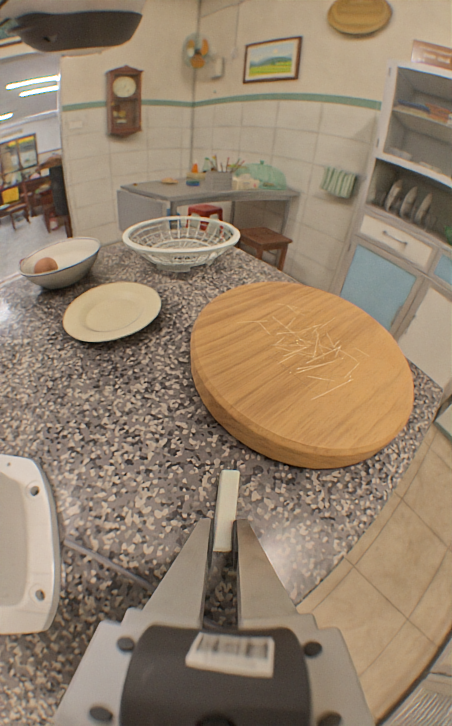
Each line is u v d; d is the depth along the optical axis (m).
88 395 0.230
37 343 0.274
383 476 0.187
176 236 0.511
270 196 1.531
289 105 1.209
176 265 0.388
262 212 2.011
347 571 0.714
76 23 0.051
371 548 0.766
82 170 1.772
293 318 0.271
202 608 0.087
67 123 1.353
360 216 1.047
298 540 0.156
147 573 0.136
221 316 0.264
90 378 0.244
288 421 0.185
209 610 0.121
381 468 0.193
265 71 1.097
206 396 0.215
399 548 0.747
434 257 0.843
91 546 0.143
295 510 0.171
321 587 0.682
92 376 0.246
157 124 1.814
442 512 0.822
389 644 0.461
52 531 0.139
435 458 1.025
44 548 0.128
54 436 0.198
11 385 0.230
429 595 0.567
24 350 0.265
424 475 0.966
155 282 0.371
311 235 1.758
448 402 1.121
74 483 0.174
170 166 2.250
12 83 1.783
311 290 0.317
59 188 1.962
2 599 0.081
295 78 1.001
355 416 0.190
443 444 1.079
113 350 0.272
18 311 0.319
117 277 0.381
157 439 0.207
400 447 0.206
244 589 0.089
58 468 0.180
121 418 0.217
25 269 0.340
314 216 1.648
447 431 1.086
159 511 0.167
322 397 0.201
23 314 0.313
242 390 0.202
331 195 1.446
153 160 2.099
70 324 0.279
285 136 1.413
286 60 0.926
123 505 0.167
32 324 0.298
